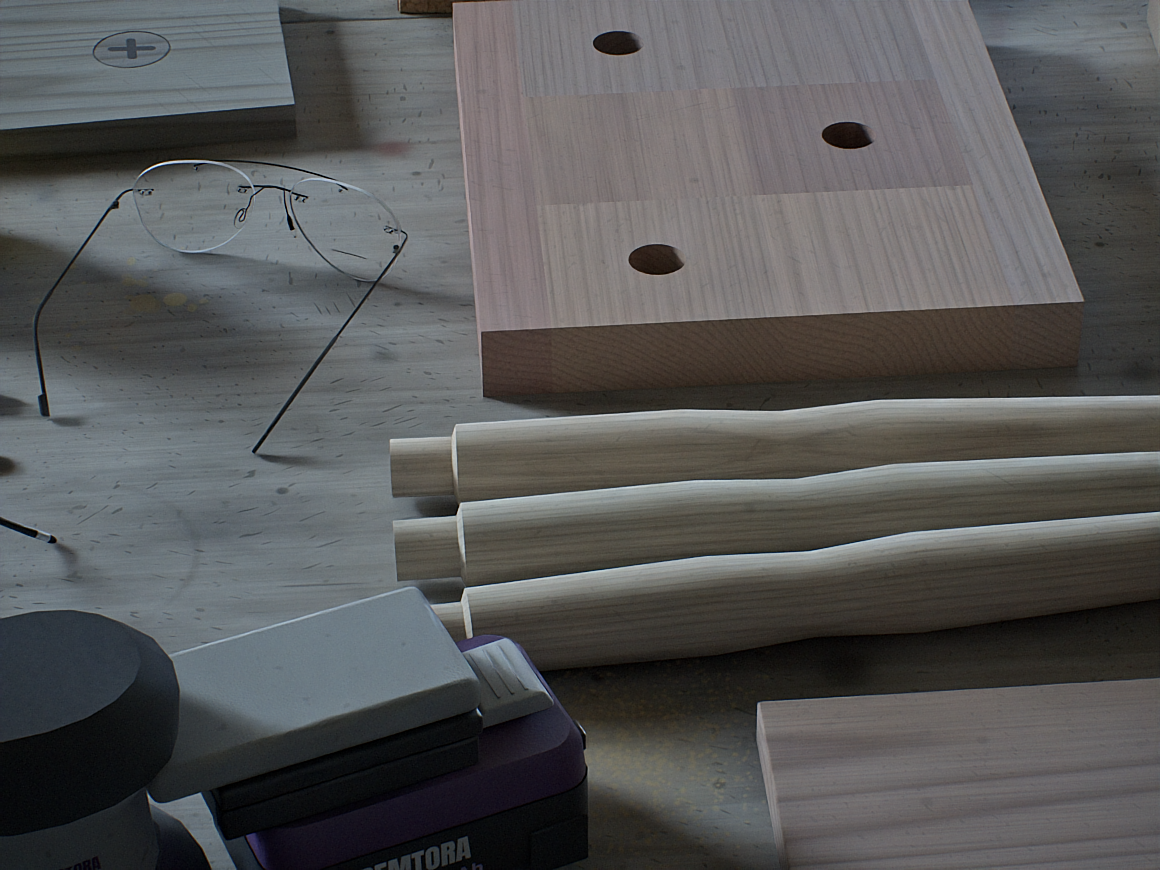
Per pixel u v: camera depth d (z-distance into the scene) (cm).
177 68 149.6
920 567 114.2
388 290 136.4
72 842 94.9
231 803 97.0
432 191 143.5
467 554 116.6
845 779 106.7
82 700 93.5
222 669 99.6
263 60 150.3
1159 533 115.7
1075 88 151.7
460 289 136.5
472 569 116.9
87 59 150.4
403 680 99.1
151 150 146.7
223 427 127.7
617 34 149.8
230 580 119.1
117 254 138.9
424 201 142.8
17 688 93.9
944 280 130.8
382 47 155.3
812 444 121.5
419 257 138.7
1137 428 122.0
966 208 135.7
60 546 120.9
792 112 142.9
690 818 107.8
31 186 144.0
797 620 113.9
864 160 139.2
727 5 151.9
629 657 113.7
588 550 116.9
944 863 103.2
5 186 144.0
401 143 147.2
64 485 124.3
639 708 112.8
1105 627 116.7
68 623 96.5
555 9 151.5
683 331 128.5
